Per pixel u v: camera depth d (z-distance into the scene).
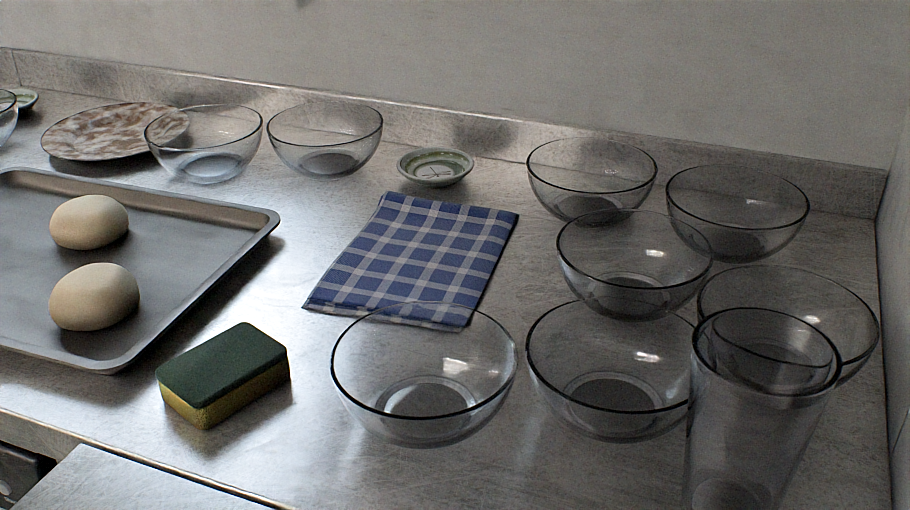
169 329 0.779
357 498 0.605
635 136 1.004
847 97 0.902
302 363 0.738
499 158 1.088
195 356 0.696
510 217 0.938
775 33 0.898
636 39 0.958
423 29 1.053
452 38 1.045
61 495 0.609
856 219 0.946
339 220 0.957
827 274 0.850
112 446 0.652
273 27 1.136
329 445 0.651
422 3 1.036
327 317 0.796
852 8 0.856
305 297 0.825
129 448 0.650
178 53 1.220
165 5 1.185
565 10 0.973
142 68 1.241
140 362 0.741
